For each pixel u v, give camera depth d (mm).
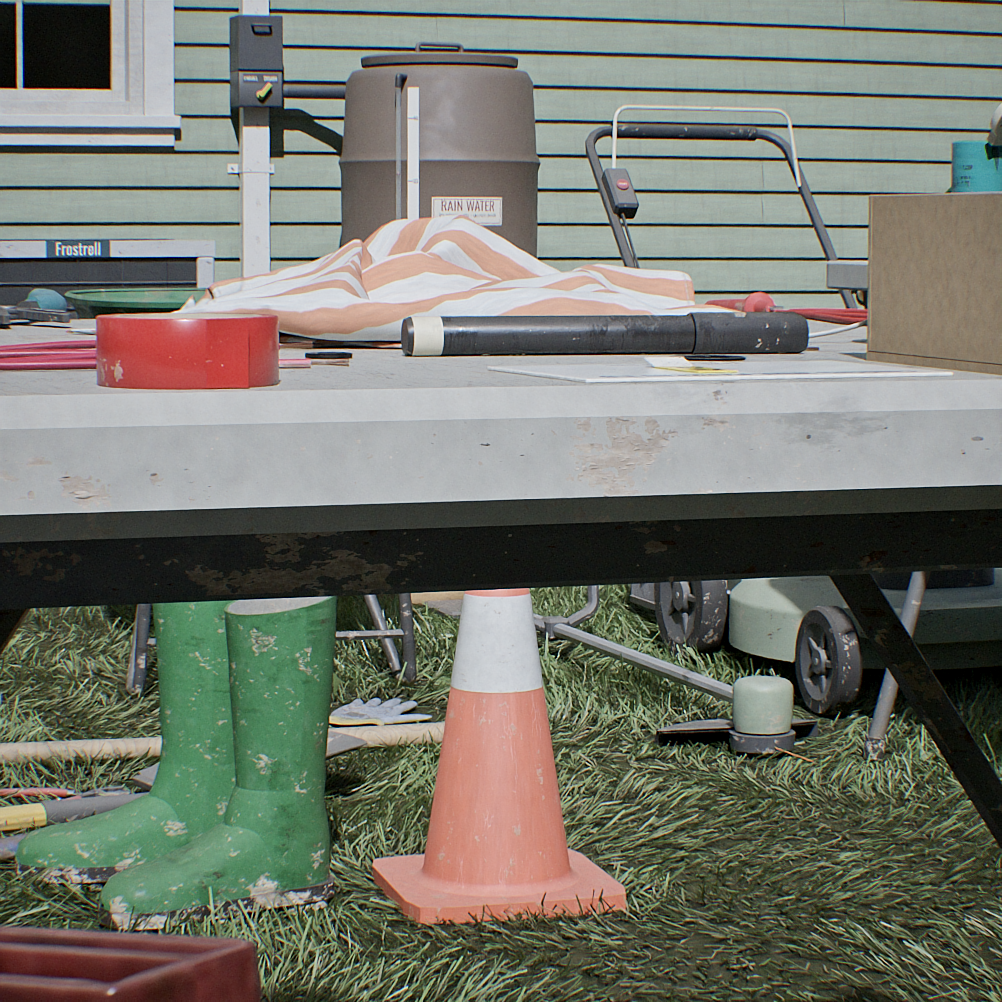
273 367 729
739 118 8057
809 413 747
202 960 201
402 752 4018
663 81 7967
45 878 3148
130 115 7441
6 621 979
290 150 7630
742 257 8119
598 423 727
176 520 696
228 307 953
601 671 4550
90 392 699
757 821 3549
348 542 769
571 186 7910
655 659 4410
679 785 3713
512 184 7270
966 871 3265
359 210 7290
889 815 3563
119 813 3187
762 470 744
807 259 8188
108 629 5246
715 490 740
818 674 4316
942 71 8265
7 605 740
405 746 3887
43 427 680
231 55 7504
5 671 4705
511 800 3087
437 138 7171
